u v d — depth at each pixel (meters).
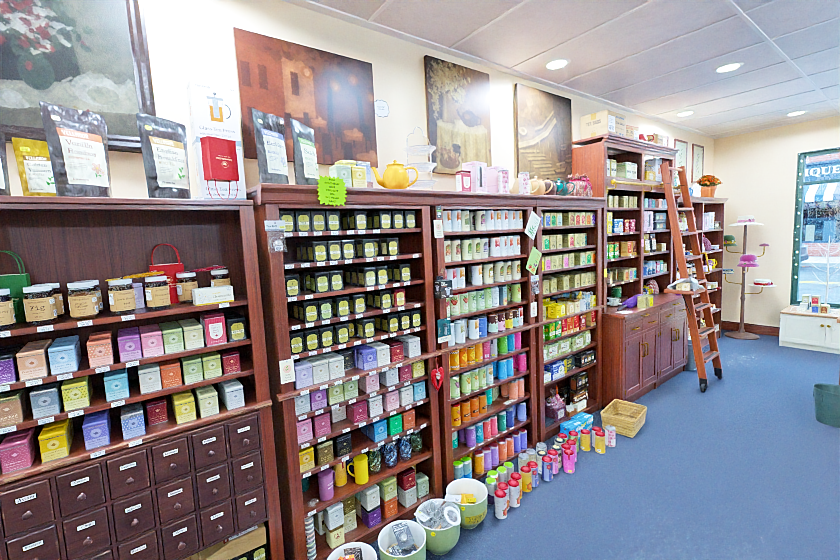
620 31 2.465
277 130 1.740
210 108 1.678
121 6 1.570
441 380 2.304
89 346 1.382
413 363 2.242
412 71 2.469
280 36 1.974
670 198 3.814
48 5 1.445
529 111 3.125
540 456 2.590
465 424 2.498
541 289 2.877
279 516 1.792
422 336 2.351
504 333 2.623
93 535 1.362
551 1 2.104
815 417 3.159
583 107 3.655
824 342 4.673
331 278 1.903
